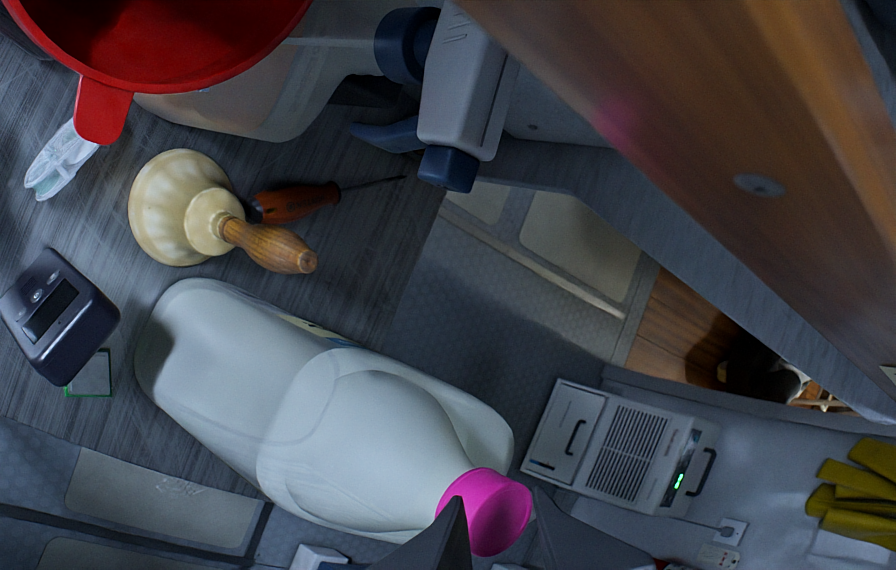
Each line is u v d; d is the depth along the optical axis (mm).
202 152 516
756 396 3005
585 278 2428
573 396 2253
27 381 403
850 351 184
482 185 2086
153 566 1311
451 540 181
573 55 84
